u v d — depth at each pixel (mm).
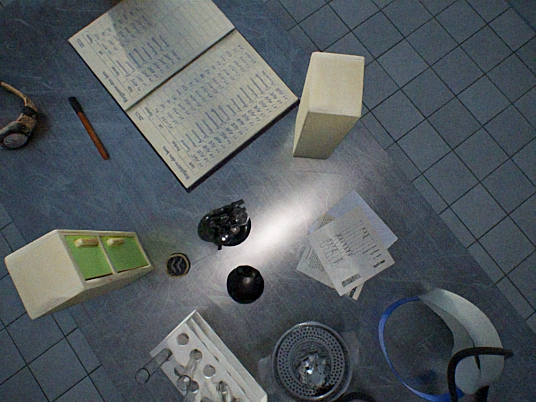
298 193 555
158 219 549
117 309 528
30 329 1363
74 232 369
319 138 447
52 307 327
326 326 479
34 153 567
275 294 530
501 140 1477
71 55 594
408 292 530
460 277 533
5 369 1340
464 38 1553
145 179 559
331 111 357
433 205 1434
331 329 478
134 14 590
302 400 473
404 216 548
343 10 1577
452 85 1517
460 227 1420
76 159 565
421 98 1508
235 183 558
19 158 566
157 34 584
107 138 570
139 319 525
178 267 534
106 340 521
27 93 583
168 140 558
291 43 596
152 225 548
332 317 525
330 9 1578
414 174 1455
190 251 541
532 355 515
